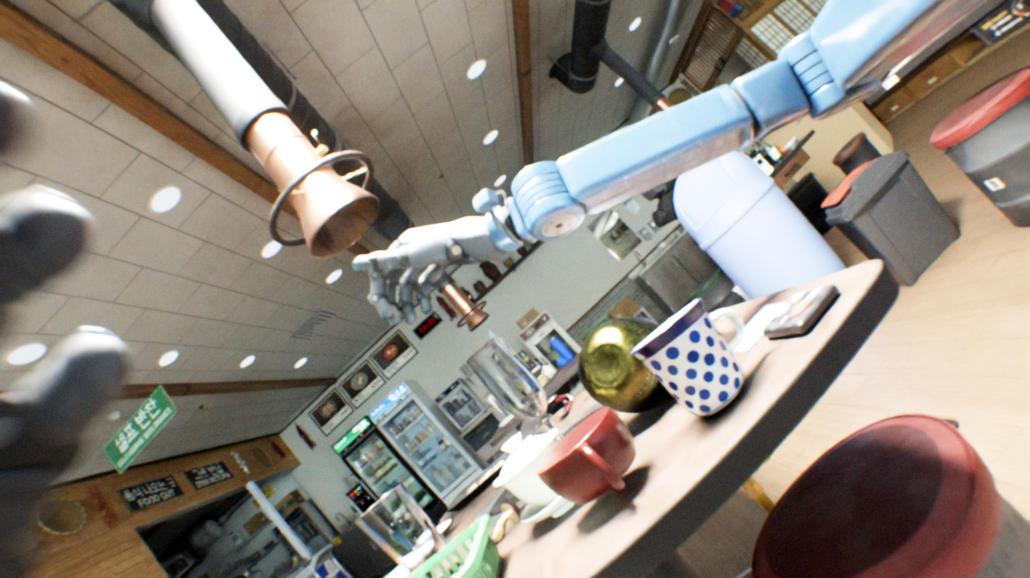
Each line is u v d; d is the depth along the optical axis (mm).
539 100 4837
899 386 1353
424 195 4717
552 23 3732
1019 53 2954
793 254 1982
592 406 1079
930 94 4164
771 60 5889
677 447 460
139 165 1950
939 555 397
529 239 691
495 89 4017
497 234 679
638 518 386
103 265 2195
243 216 2893
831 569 482
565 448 471
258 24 1881
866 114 4074
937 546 405
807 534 569
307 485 7198
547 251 7521
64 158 1623
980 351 1132
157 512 4024
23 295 89
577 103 5671
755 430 366
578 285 7436
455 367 7352
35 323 2082
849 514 530
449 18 2828
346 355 6933
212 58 1037
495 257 710
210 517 7514
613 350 614
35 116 1439
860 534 487
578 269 7467
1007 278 1261
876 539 462
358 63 2598
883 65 429
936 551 402
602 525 434
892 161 1731
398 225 3562
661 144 618
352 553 6493
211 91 1040
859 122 3770
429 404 6918
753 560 638
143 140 1869
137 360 3046
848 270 448
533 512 595
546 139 5929
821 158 4142
